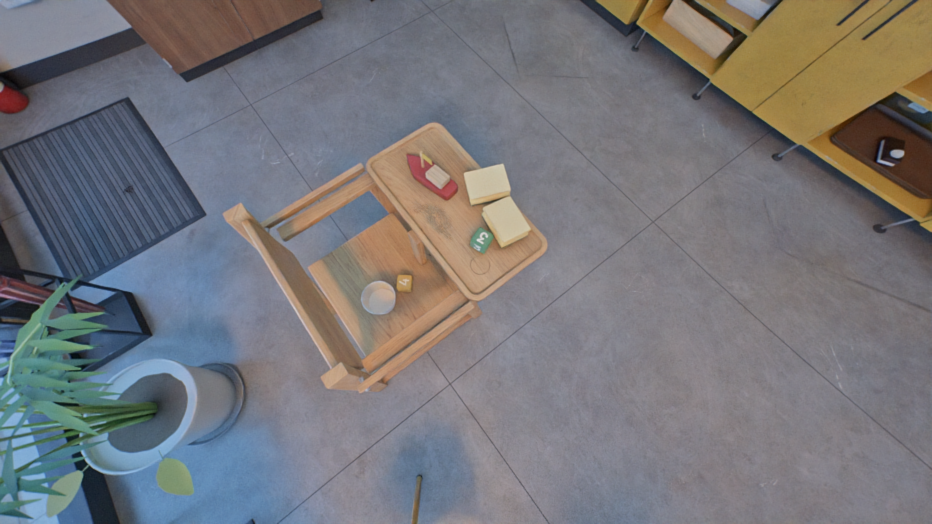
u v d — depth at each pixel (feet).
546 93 6.341
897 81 4.327
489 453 4.392
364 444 4.419
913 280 5.192
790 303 5.062
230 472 4.318
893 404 4.645
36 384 2.136
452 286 4.121
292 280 2.300
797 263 5.266
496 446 4.419
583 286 5.127
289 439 4.435
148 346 4.815
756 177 5.762
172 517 4.178
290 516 4.169
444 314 2.506
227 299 5.036
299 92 6.322
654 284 5.142
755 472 4.360
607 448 4.420
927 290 5.145
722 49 5.737
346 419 4.514
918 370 4.787
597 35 6.832
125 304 4.970
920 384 4.731
